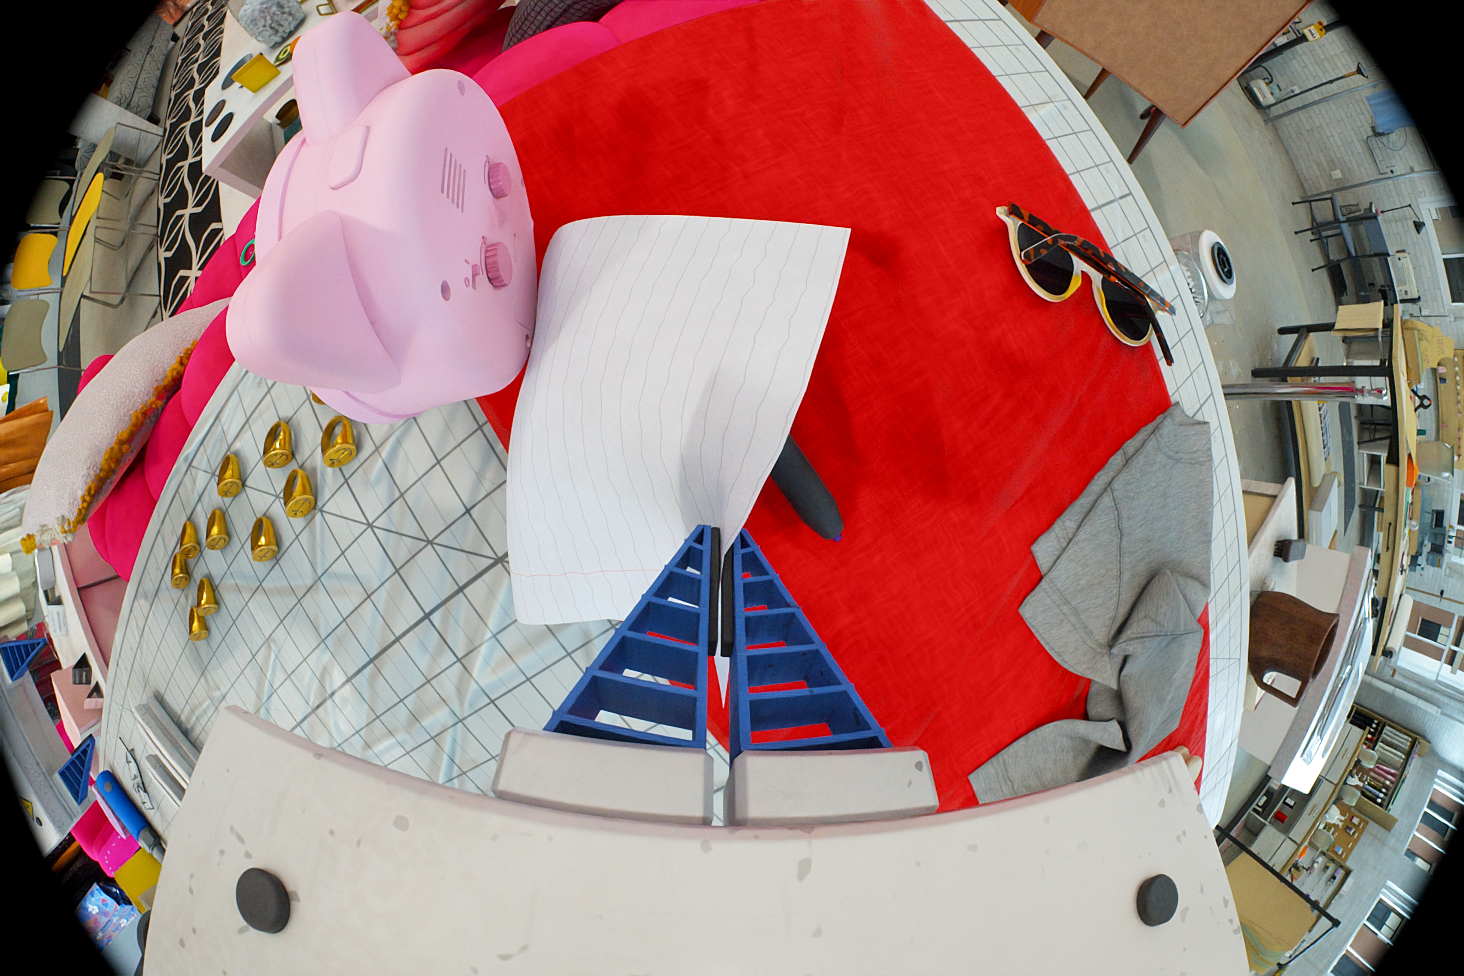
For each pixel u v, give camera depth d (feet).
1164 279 0.653
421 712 0.617
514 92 1.224
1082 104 0.575
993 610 0.694
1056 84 0.563
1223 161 3.759
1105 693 0.761
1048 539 0.681
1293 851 4.137
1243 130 3.701
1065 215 0.608
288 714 0.585
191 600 0.520
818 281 0.370
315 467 0.540
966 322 0.619
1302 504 4.093
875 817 0.177
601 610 0.516
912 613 0.675
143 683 0.504
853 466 0.631
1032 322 0.630
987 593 0.687
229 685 0.557
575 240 0.446
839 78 0.535
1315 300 4.534
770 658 0.259
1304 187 4.125
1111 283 0.625
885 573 0.660
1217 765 0.973
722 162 0.546
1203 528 0.717
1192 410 0.705
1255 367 4.340
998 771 0.749
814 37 0.514
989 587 0.686
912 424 0.632
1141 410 0.681
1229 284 1.658
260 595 0.550
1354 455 5.599
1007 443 0.654
